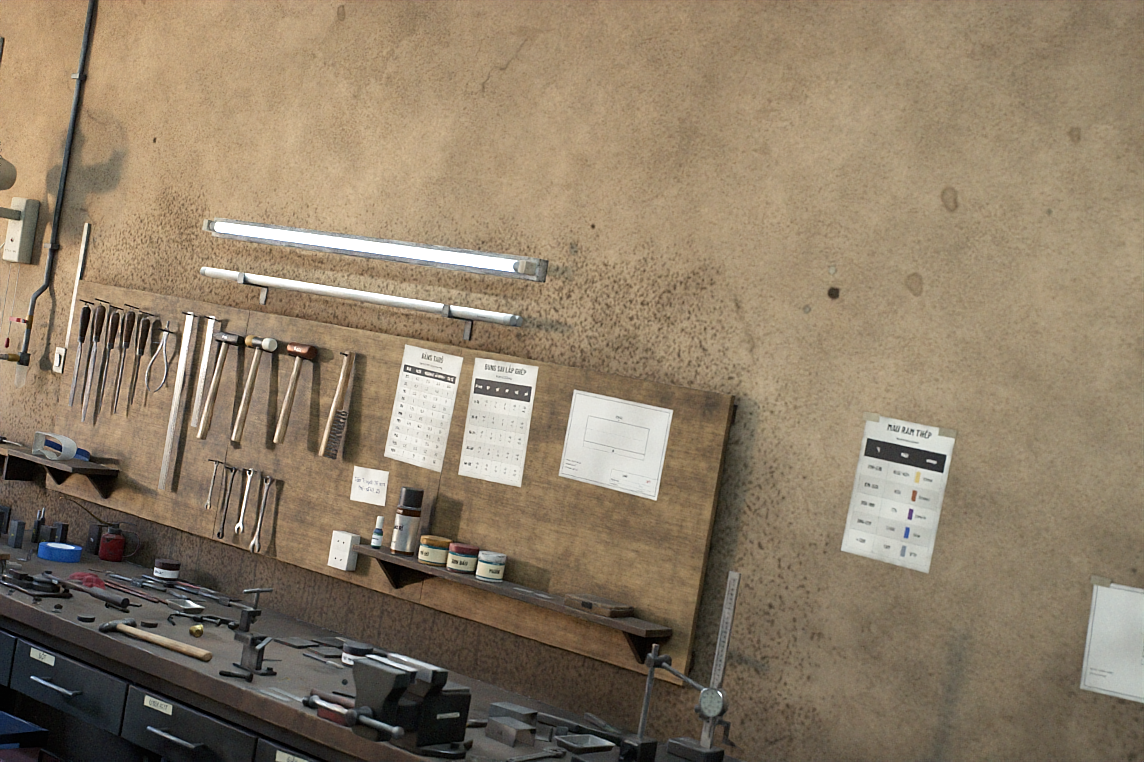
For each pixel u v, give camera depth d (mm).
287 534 4762
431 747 3468
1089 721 3351
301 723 3660
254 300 4988
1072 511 3410
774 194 3912
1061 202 3483
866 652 3663
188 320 5075
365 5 4810
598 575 4081
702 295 4010
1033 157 3529
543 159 4351
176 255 5229
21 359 5569
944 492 3584
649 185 4135
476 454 4355
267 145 5014
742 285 3943
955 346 3599
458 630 4385
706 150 4040
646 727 3997
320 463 4706
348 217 4775
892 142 3735
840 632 3706
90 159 5545
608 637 4046
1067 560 3407
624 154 4191
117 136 5467
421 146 4624
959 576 3547
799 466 3806
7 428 5696
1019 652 3452
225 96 5153
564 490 4168
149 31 5413
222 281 5084
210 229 5039
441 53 4609
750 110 3973
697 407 3948
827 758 3698
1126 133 3412
